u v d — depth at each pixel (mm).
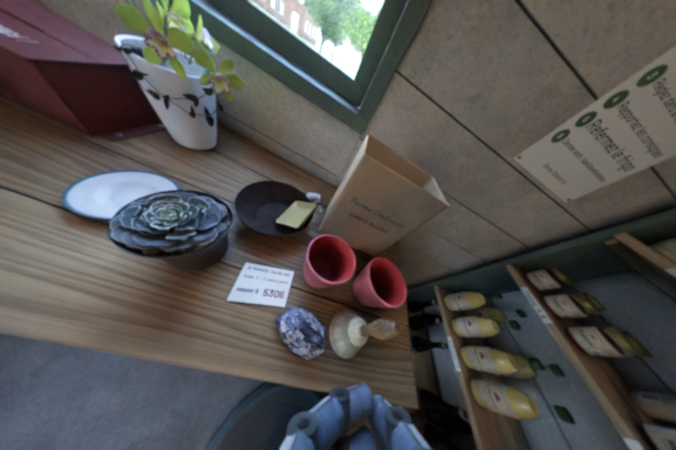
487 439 549
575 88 313
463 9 271
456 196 541
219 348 212
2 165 220
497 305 878
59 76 240
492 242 671
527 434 625
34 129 263
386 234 375
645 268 530
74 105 264
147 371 636
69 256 200
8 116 257
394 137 440
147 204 185
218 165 397
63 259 196
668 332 485
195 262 225
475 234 655
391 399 269
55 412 513
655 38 258
